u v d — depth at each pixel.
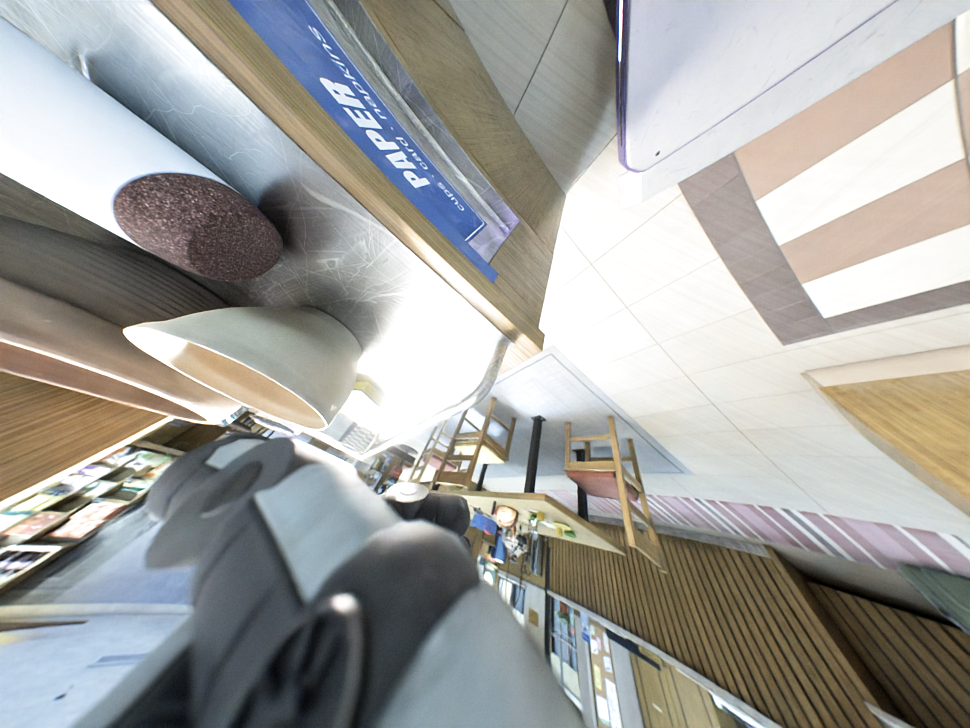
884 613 2.226
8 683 3.165
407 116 0.306
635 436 1.827
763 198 0.781
